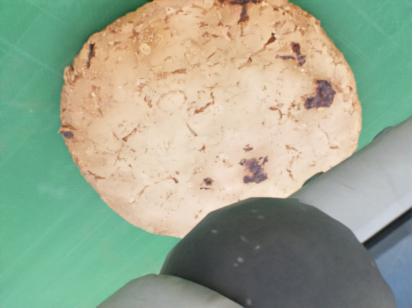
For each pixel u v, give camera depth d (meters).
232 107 0.183
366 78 0.203
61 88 0.190
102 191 0.200
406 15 0.190
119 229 0.229
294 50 0.176
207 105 0.182
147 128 0.183
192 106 0.181
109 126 0.182
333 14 0.187
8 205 0.215
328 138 0.198
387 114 0.213
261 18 0.170
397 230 0.054
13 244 0.227
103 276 0.243
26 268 0.235
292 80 0.181
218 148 0.191
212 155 0.193
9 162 0.204
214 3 0.167
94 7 0.175
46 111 0.194
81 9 0.175
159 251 0.239
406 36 0.195
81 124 0.183
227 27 0.170
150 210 0.205
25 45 0.180
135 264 0.242
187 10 0.167
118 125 0.183
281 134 0.192
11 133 0.197
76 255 0.234
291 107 0.186
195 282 0.050
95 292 0.248
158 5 0.168
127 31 0.170
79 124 0.183
